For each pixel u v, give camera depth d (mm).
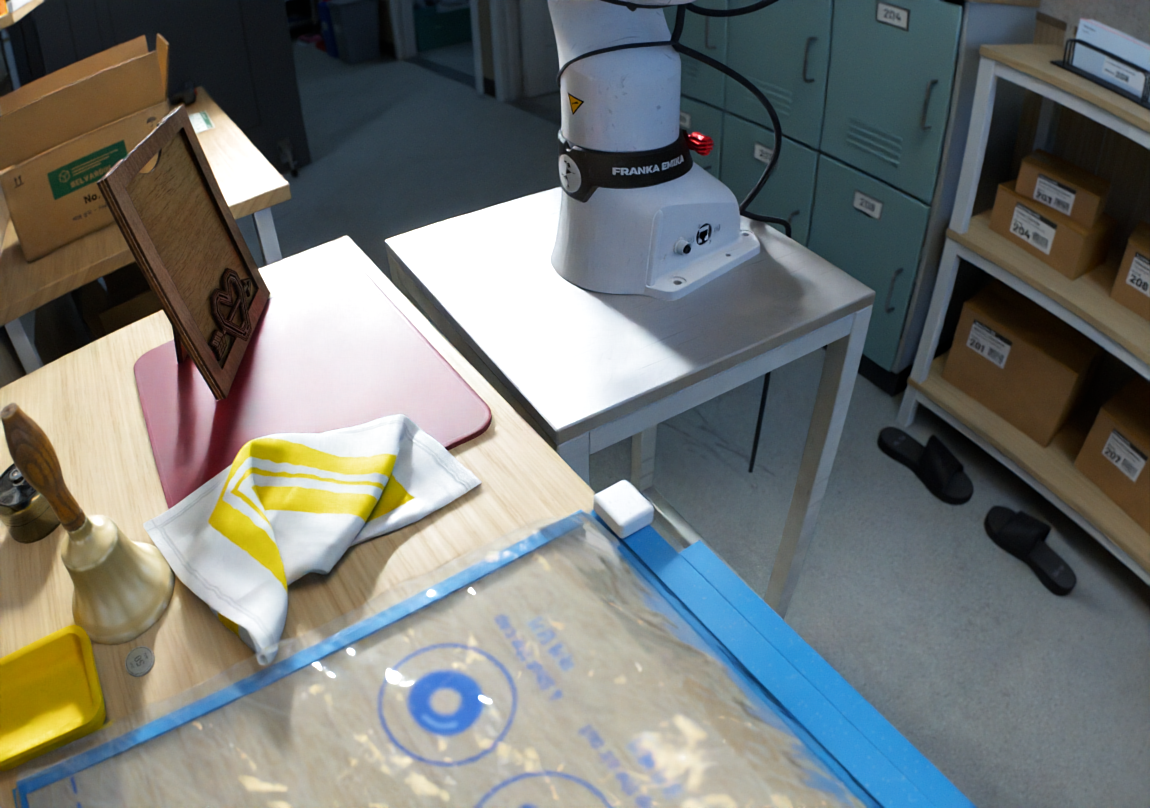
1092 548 1320
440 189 2609
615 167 650
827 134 1501
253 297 638
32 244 835
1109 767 955
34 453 328
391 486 489
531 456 510
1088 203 1107
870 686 1157
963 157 1319
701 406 1698
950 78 1172
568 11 602
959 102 1207
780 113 1584
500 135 2995
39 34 1829
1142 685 1060
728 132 1760
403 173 2744
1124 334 1049
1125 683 1072
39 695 358
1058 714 1057
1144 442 1143
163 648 395
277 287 690
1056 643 1166
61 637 371
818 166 1586
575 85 619
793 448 1589
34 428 329
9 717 343
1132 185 1203
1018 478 1486
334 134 3163
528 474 497
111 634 392
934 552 1357
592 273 723
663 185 676
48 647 368
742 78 636
